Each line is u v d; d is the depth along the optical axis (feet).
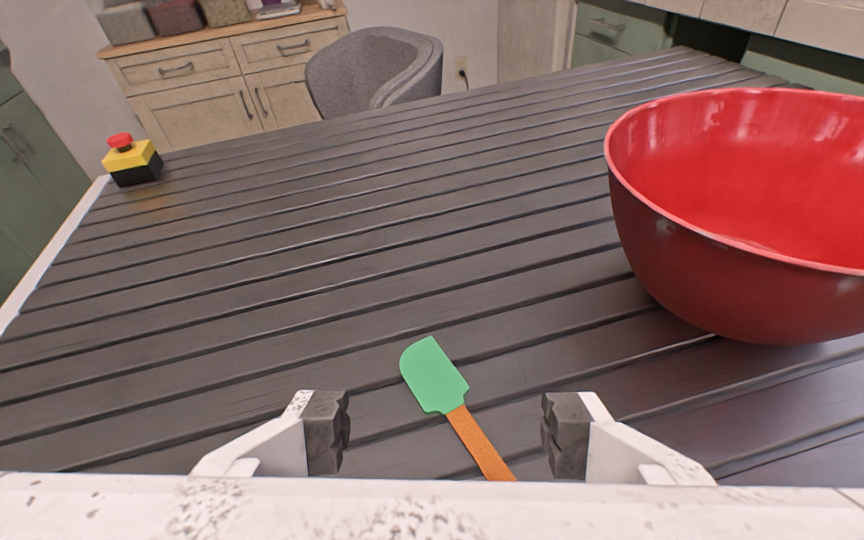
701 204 1.562
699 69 2.844
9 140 5.165
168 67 5.162
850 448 0.993
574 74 3.052
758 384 1.178
